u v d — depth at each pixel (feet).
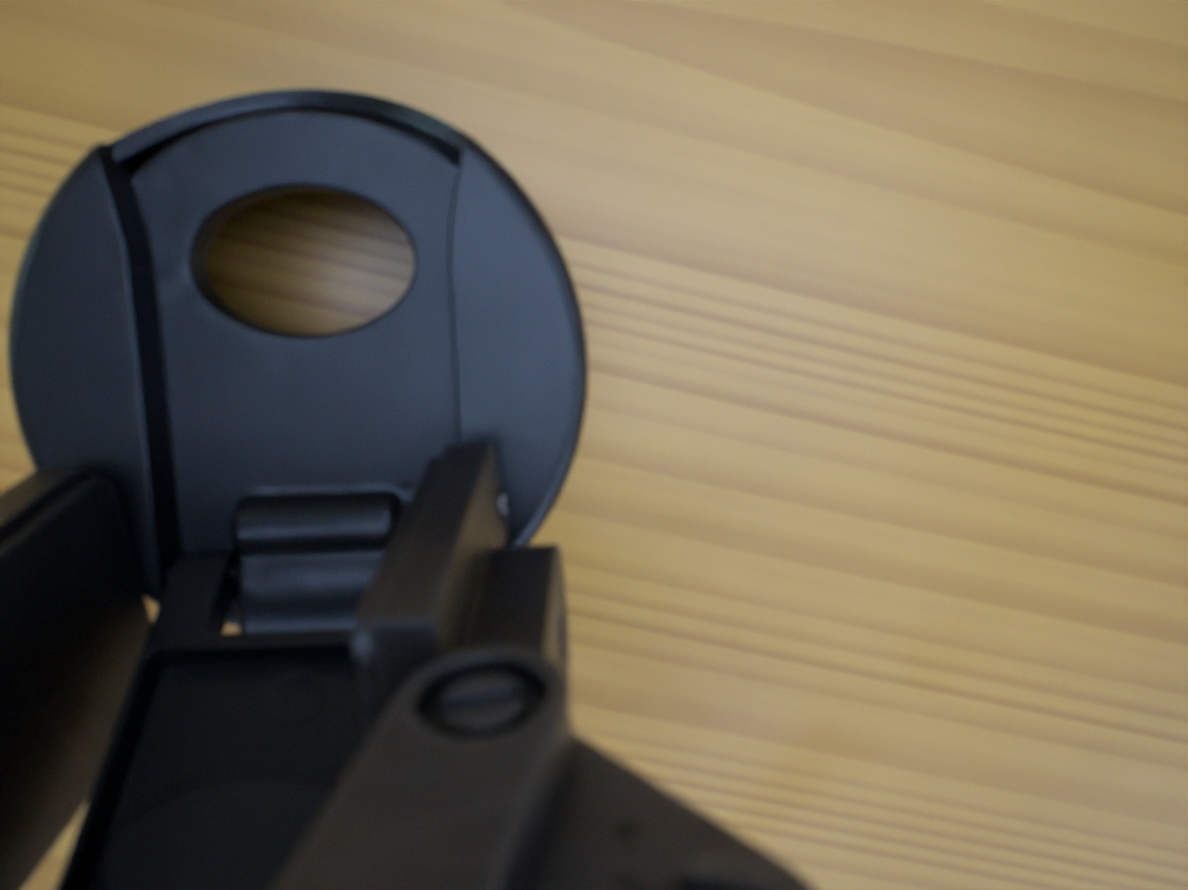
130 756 0.330
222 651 0.354
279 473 0.394
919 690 0.526
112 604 0.357
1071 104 0.482
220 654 0.355
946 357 0.499
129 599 0.369
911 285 0.493
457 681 0.233
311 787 0.305
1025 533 0.514
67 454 0.373
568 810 0.208
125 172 0.373
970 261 0.492
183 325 0.384
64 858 0.530
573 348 0.371
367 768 0.197
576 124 0.478
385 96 0.474
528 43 0.472
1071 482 0.510
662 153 0.481
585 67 0.474
